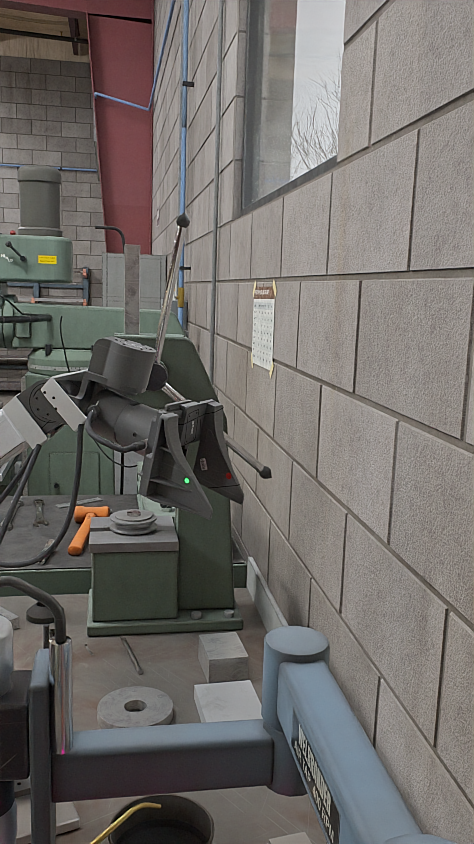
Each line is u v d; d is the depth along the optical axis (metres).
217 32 2.911
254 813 1.038
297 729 0.503
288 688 0.530
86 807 1.038
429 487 0.978
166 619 1.578
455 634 0.904
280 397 1.831
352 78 1.292
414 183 1.032
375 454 1.177
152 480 0.828
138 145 7.326
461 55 0.890
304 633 0.588
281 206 1.821
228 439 1.492
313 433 1.535
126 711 1.242
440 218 0.946
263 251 2.037
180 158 3.952
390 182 1.117
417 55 1.019
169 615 1.576
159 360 1.449
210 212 3.111
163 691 1.343
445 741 0.930
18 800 1.025
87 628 1.536
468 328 0.873
